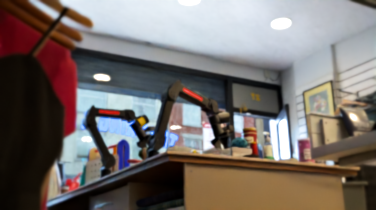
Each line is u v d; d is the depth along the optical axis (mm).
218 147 2558
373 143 1484
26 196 760
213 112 2577
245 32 5559
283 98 6691
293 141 6406
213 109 2544
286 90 6657
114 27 5335
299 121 6211
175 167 2184
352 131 1750
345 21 5369
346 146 1571
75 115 997
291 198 2327
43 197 840
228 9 5021
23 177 765
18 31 992
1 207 744
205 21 5265
